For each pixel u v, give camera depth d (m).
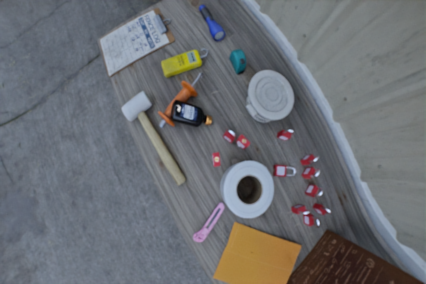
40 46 1.610
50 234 1.349
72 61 1.580
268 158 0.593
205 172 0.586
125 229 1.373
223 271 0.539
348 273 0.388
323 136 0.529
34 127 1.485
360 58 0.329
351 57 0.346
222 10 0.672
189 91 0.568
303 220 0.565
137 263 1.335
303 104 0.557
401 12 0.261
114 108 1.506
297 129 0.606
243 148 0.542
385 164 0.384
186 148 0.596
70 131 1.480
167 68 0.599
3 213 1.373
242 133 0.603
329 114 0.496
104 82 1.540
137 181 1.426
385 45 0.286
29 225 1.358
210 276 0.541
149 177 1.431
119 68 0.629
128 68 0.635
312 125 0.562
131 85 0.625
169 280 1.319
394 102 0.309
